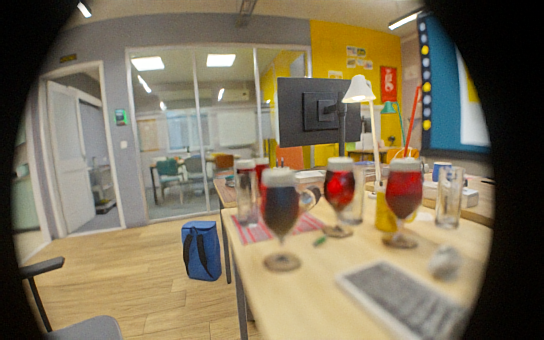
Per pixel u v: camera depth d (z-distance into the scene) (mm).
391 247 475
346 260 447
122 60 2723
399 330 246
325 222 662
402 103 3987
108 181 4575
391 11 2895
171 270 1935
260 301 353
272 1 2756
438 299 277
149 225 3192
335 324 291
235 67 5345
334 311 315
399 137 4122
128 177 3018
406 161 435
